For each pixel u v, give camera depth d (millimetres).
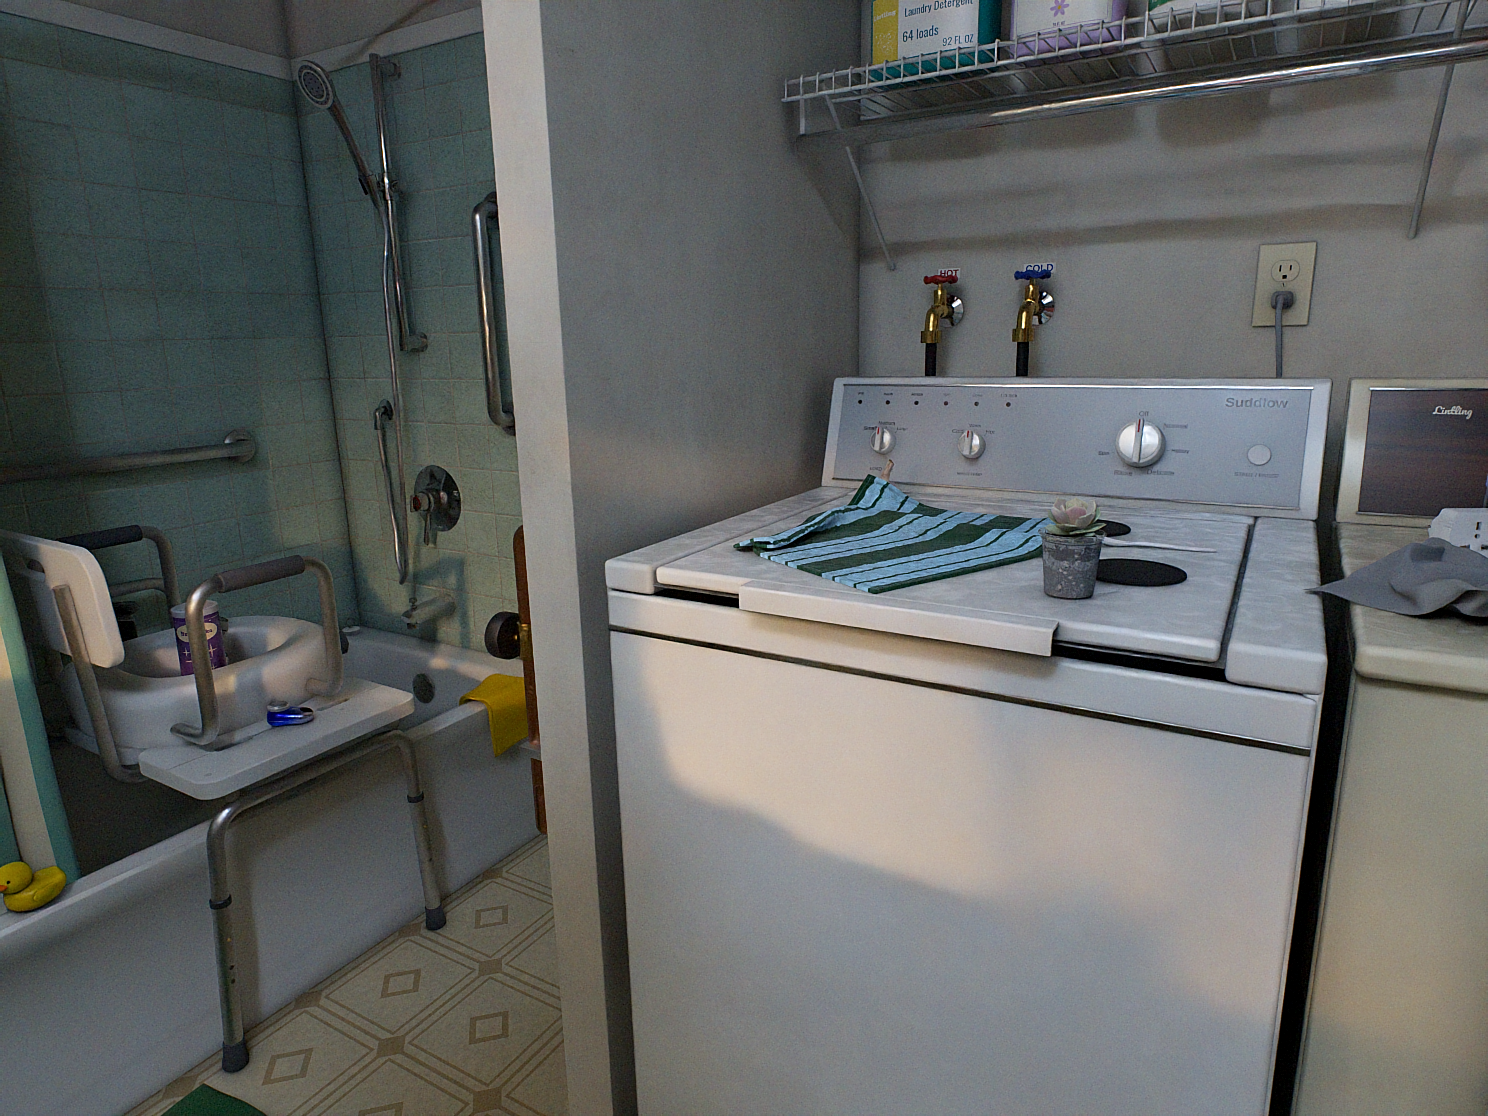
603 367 1050
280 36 2242
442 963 1757
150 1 1988
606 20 998
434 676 2328
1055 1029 849
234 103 2159
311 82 1929
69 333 1915
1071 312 1462
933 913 890
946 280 1488
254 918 1599
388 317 2146
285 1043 1565
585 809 1120
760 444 1382
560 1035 1568
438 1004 1649
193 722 1530
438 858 1953
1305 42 1240
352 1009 1641
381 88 2056
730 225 1251
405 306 2168
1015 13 1239
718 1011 1068
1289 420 1155
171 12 2026
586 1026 1206
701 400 1232
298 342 2356
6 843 1386
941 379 1393
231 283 2194
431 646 2409
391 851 1843
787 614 875
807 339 1480
